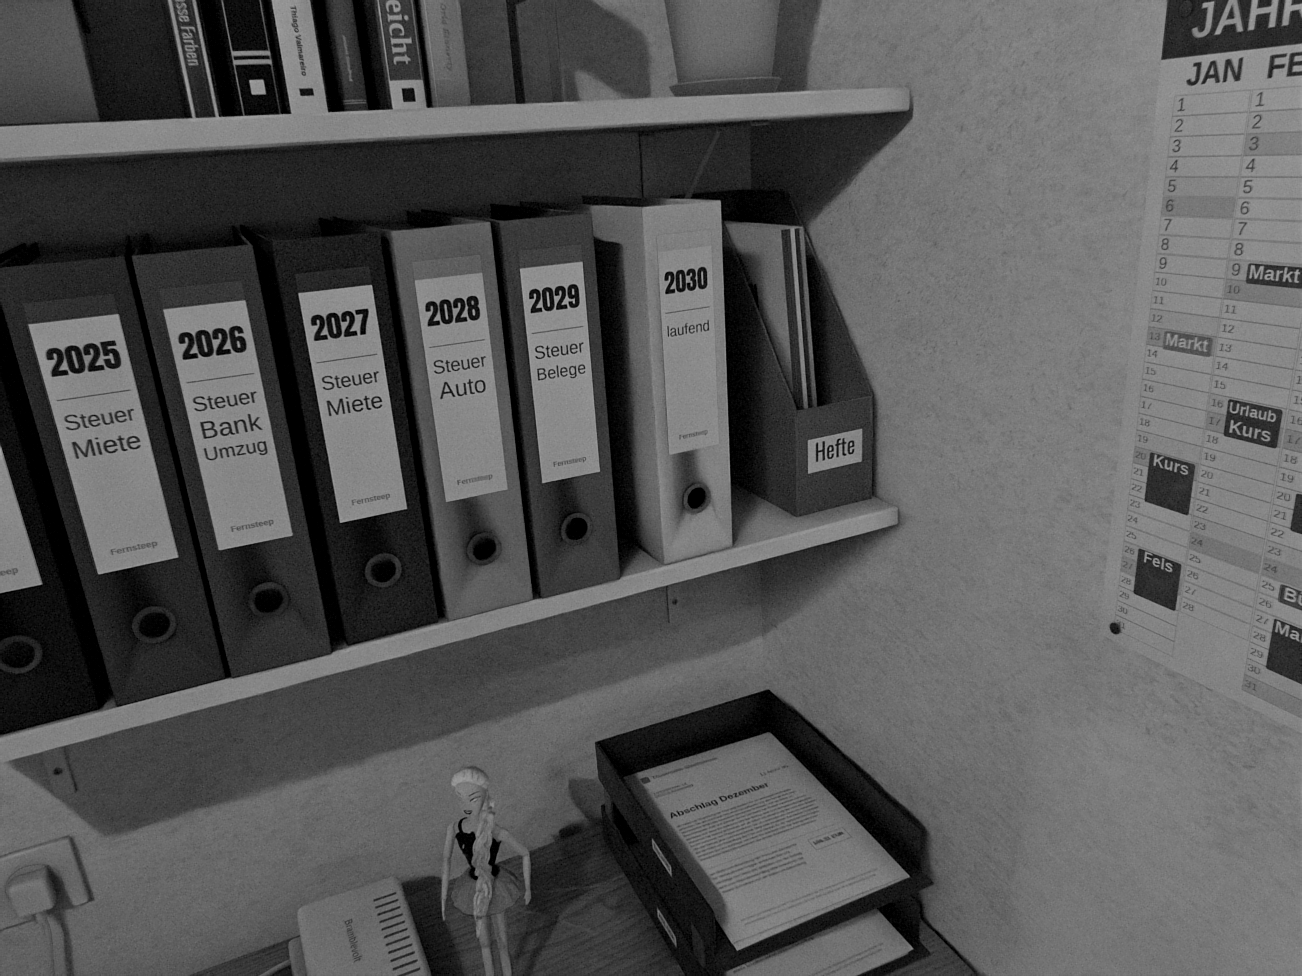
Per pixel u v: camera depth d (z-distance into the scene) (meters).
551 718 1.235
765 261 0.946
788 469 0.974
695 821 1.118
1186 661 0.730
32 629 0.672
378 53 0.754
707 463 0.879
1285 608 0.651
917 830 1.017
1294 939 0.698
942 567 0.970
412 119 0.682
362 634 0.779
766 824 1.106
